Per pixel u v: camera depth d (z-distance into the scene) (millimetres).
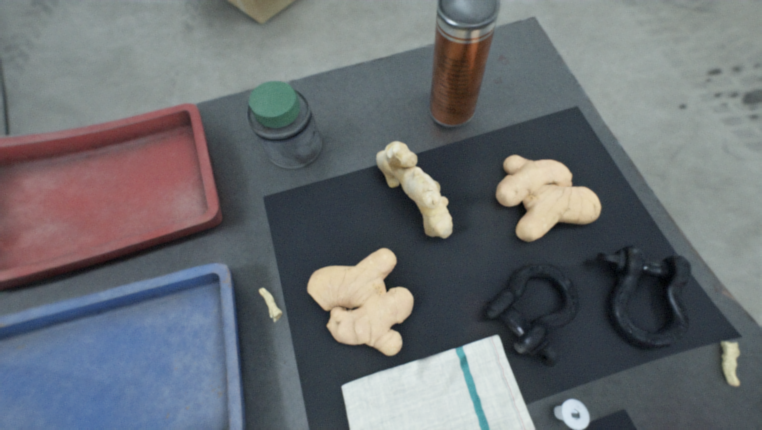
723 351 431
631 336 421
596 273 463
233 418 379
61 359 436
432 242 483
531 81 587
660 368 423
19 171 531
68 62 1768
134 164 535
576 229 487
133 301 450
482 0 400
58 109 1668
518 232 468
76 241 491
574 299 433
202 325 446
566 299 436
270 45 1812
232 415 380
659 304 448
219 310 452
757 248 1376
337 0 1926
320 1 1925
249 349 438
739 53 1716
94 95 1700
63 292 469
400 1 1915
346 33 1836
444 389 411
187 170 530
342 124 562
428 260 473
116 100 1690
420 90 585
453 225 492
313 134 505
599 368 422
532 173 481
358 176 524
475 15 404
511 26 634
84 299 430
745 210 1432
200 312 452
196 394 417
